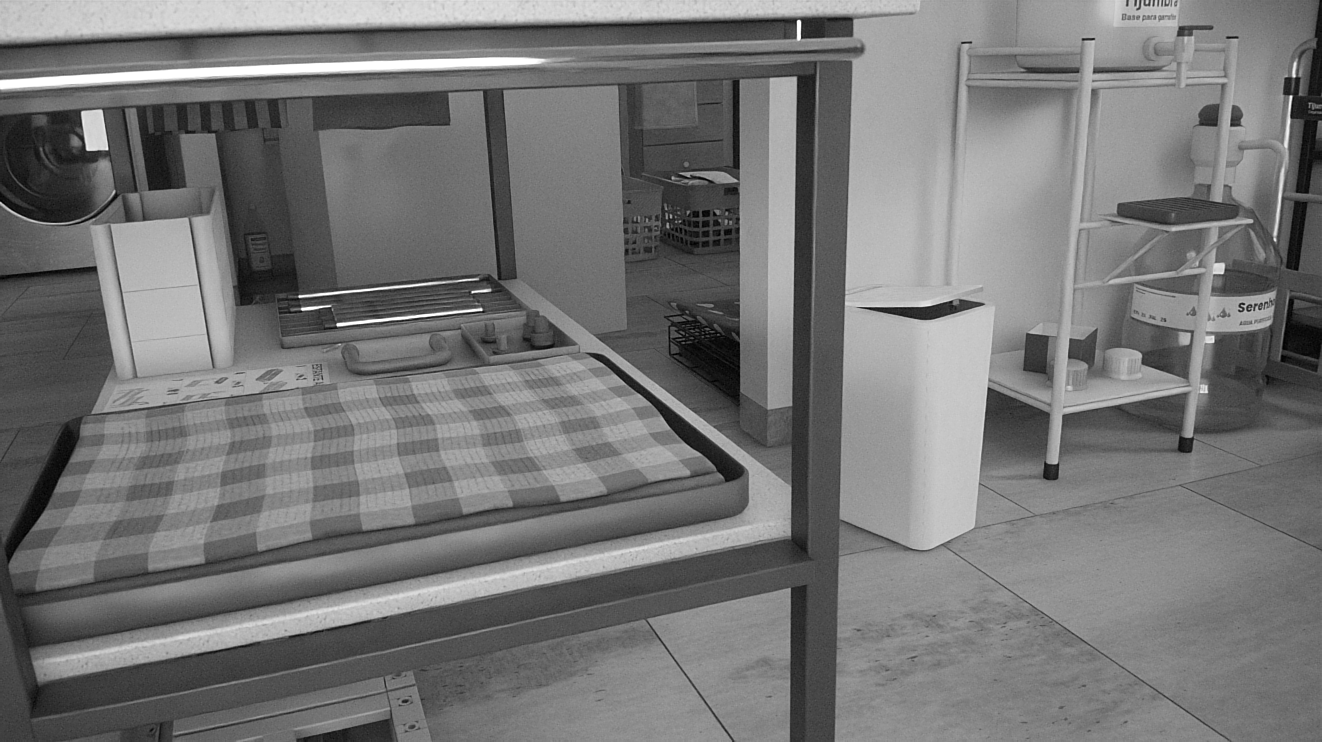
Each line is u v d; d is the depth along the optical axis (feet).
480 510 2.828
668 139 17.836
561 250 8.914
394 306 5.543
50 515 2.873
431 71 1.945
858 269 6.345
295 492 2.994
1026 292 6.820
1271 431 6.417
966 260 6.594
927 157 6.297
